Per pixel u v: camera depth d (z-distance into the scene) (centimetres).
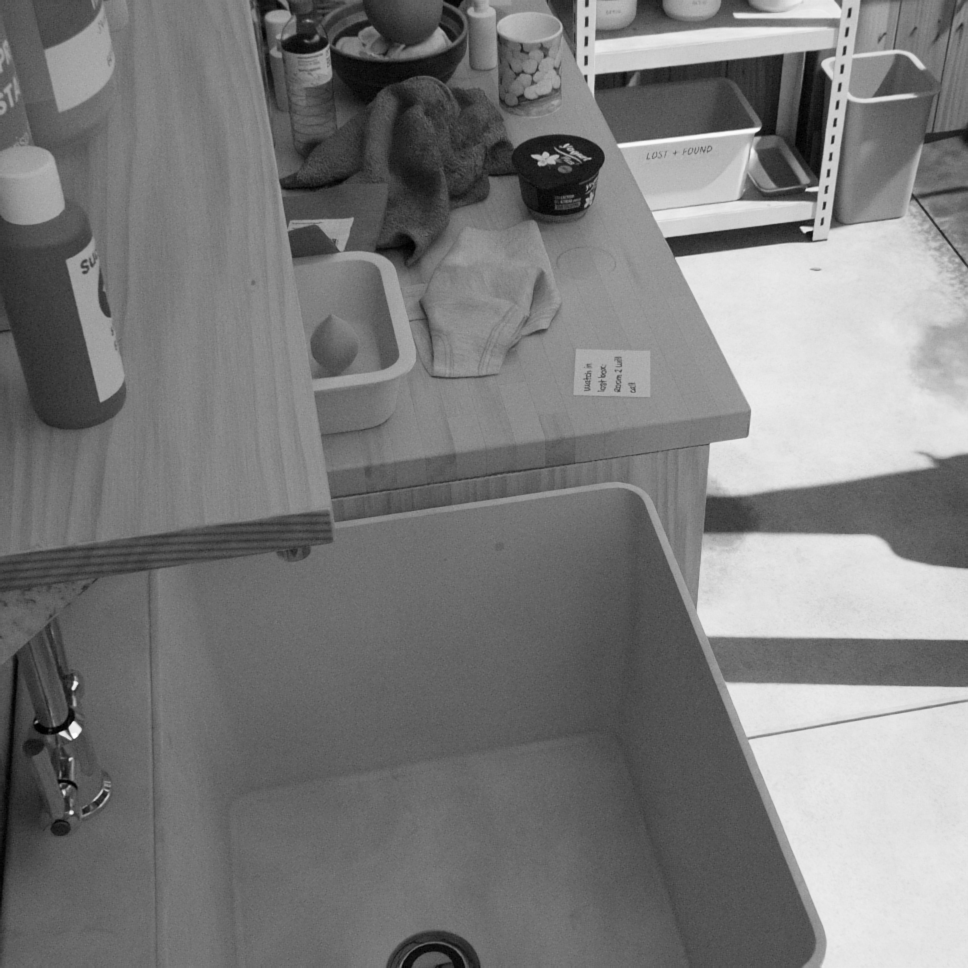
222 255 82.5
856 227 352.8
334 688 151.7
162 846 114.0
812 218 344.1
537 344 154.8
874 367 312.2
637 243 169.0
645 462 147.9
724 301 330.6
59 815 108.1
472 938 144.9
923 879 219.9
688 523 154.2
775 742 238.7
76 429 71.3
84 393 70.1
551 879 149.8
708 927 135.2
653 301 160.5
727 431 147.7
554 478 146.7
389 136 175.1
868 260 342.3
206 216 85.5
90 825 115.5
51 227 65.5
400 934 145.3
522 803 156.7
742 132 328.6
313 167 176.3
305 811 156.1
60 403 70.2
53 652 116.4
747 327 323.2
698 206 340.1
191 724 140.3
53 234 65.4
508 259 164.6
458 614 149.7
